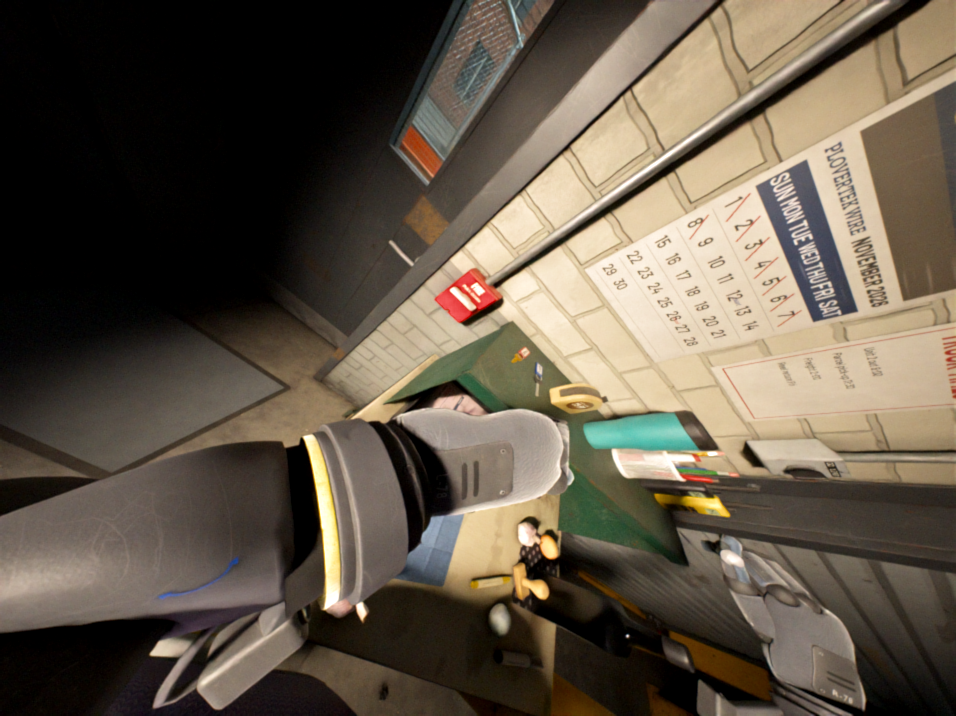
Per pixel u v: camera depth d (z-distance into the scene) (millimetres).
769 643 203
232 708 247
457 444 86
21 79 543
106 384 755
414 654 323
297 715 269
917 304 275
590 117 264
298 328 1280
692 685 2069
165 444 776
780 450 446
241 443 59
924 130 203
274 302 1262
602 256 359
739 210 274
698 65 222
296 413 1076
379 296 922
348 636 290
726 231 290
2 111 649
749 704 185
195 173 735
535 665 410
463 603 397
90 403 718
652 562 1039
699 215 289
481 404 696
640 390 506
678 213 296
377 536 51
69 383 710
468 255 438
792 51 201
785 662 192
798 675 186
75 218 904
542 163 306
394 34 426
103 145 586
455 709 937
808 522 497
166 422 800
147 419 776
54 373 702
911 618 599
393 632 320
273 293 1196
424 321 607
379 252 775
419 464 71
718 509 453
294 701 282
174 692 66
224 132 675
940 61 183
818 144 226
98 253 899
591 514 638
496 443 91
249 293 1199
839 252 268
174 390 850
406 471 65
